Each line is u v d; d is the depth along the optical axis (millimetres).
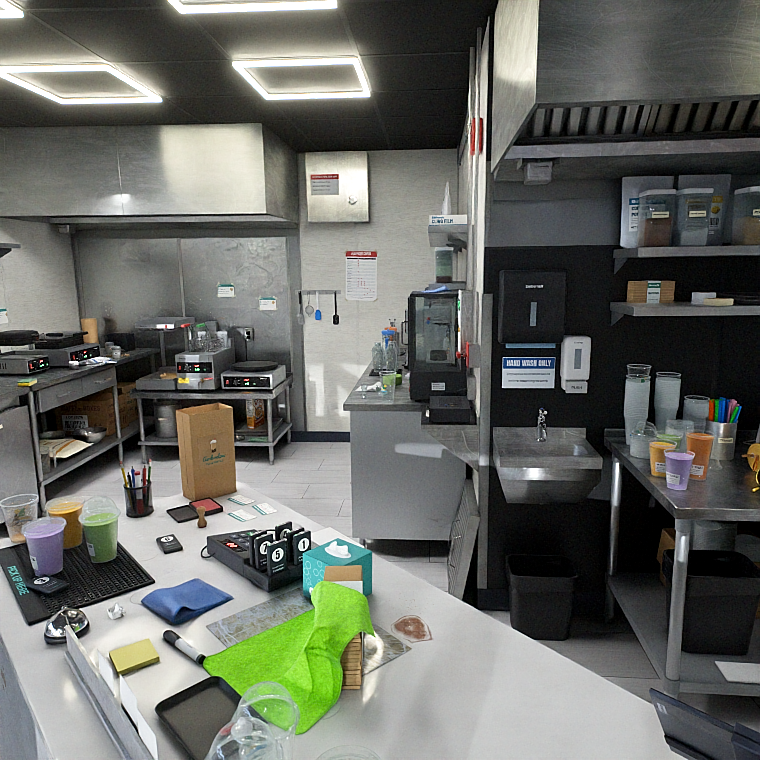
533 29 1503
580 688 1127
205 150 4304
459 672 1172
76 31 2619
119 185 4392
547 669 1180
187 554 1665
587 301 2653
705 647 2212
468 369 3729
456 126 4412
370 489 3367
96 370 4627
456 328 3066
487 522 2871
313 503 4283
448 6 2384
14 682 1398
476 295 2896
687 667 2151
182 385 5009
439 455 3303
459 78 3290
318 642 1098
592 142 2252
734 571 2325
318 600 1187
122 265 5611
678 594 2022
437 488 3339
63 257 5489
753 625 2190
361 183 5147
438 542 3660
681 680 2085
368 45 2787
